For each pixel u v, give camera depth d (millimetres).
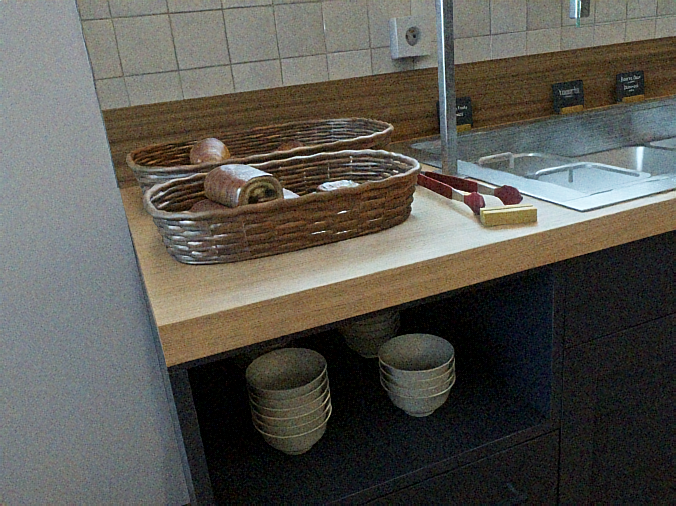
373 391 945
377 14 1272
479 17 1364
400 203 769
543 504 882
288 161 910
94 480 1335
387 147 1041
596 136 1472
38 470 1281
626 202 775
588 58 1493
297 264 679
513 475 840
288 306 607
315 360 829
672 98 1533
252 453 831
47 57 1072
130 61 1120
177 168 890
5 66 1052
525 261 709
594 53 1495
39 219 1143
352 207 726
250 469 800
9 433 1235
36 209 1136
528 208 735
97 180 1162
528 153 1381
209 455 836
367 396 934
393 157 868
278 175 908
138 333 1278
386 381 847
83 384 1265
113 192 1179
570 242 727
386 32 1291
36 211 1137
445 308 1052
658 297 849
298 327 619
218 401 961
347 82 1276
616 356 851
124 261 1225
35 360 1214
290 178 913
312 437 791
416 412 852
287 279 639
